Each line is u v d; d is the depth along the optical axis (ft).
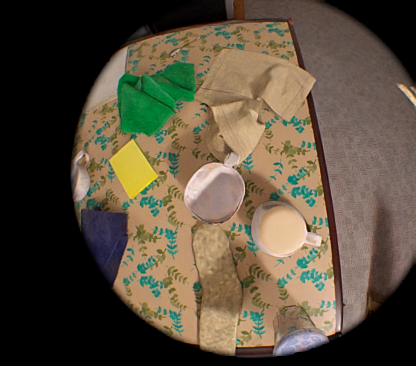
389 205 3.453
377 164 3.691
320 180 1.070
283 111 1.183
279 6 5.203
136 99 1.134
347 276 3.111
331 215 1.023
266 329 0.853
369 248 3.238
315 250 0.965
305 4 5.300
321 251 0.963
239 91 1.175
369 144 3.816
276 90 1.186
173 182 1.072
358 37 4.821
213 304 0.812
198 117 1.188
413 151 3.776
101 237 0.919
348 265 3.165
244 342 0.830
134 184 1.041
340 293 0.907
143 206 1.033
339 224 3.374
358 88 4.229
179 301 0.892
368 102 4.117
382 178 3.608
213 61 1.323
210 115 1.157
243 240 0.983
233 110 1.092
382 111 4.054
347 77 4.320
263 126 1.052
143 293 0.896
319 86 4.225
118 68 1.287
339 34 4.812
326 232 0.990
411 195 3.498
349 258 3.200
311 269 0.938
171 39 1.416
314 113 1.204
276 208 0.856
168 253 0.963
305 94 1.224
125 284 0.905
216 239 0.961
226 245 0.953
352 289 3.039
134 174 1.058
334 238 0.988
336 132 3.891
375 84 4.282
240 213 1.022
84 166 1.026
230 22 1.476
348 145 3.808
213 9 2.469
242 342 0.830
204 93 1.194
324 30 4.842
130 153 1.095
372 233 3.313
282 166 1.094
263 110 1.198
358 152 3.765
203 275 0.911
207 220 0.853
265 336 0.841
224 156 1.108
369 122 3.965
